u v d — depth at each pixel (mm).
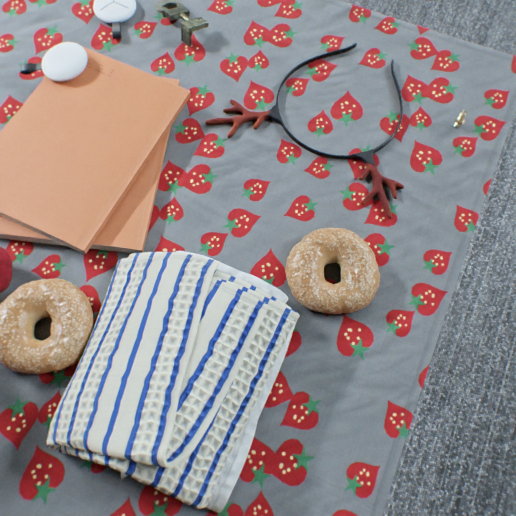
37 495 483
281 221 591
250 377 477
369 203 601
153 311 491
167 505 480
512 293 1353
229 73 672
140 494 483
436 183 612
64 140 601
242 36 695
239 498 482
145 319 489
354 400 516
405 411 513
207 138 634
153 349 473
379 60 681
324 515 478
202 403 451
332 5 717
